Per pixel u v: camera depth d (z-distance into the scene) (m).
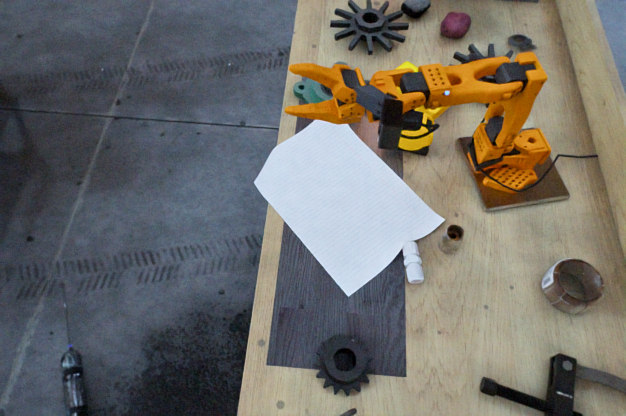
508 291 0.747
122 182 1.895
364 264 0.765
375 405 0.662
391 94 0.601
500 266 0.768
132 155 1.961
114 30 2.330
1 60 2.220
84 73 2.185
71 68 2.200
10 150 1.966
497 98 0.627
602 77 0.880
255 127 2.045
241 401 0.662
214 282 1.692
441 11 1.074
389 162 0.866
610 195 0.827
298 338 0.706
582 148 0.888
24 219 1.808
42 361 1.551
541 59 1.003
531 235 0.796
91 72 2.189
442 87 0.603
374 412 0.657
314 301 0.734
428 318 0.724
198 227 1.800
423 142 0.838
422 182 0.846
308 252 0.775
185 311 1.639
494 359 0.695
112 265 1.720
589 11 0.945
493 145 0.749
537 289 0.749
